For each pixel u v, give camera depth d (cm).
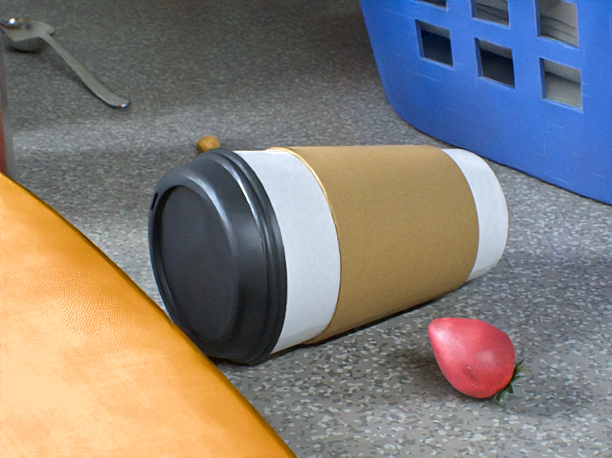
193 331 42.4
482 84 55.0
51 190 55.2
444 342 39.5
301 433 39.1
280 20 76.3
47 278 31.2
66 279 31.4
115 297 31.4
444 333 39.6
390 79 60.6
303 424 39.5
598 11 48.2
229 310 40.2
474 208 43.6
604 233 50.8
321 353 43.1
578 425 39.2
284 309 39.5
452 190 43.3
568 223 51.6
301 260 39.6
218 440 27.4
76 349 29.0
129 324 30.4
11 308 29.8
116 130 61.2
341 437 38.9
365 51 71.0
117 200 54.2
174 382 28.8
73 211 53.3
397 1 56.9
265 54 70.8
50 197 54.5
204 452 26.9
